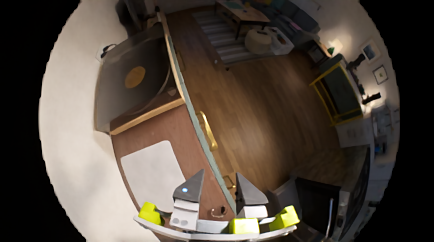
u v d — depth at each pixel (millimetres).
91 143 204
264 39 1213
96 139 237
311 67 1650
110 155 291
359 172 288
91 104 240
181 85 421
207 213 311
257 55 1527
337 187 406
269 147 1204
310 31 1249
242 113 1269
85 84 201
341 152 692
